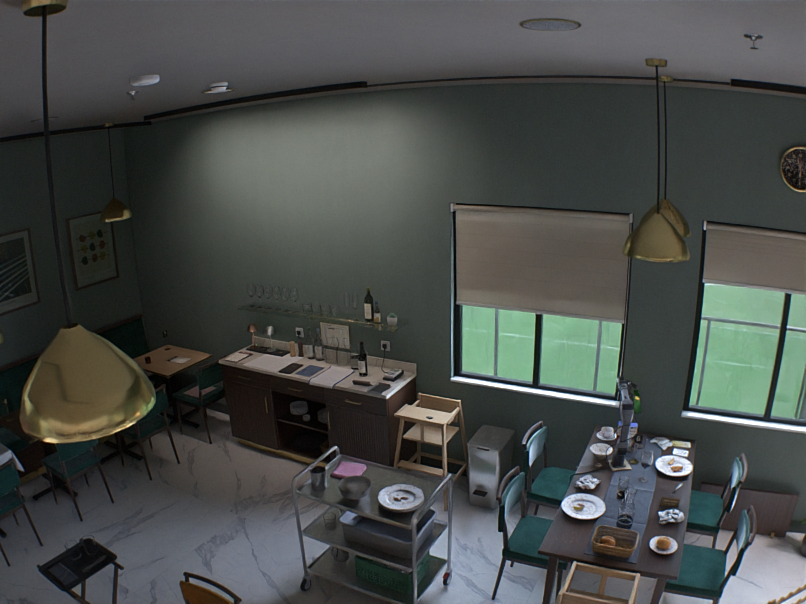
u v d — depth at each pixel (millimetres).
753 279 3503
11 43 1258
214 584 2672
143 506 4702
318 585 3809
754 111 3153
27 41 1288
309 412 5500
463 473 5103
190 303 6266
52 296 5607
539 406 4569
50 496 4747
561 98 3814
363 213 4877
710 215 3521
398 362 5092
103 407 1123
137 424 4970
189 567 3958
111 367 1178
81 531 4284
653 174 3650
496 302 4554
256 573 3926
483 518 4486
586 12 1521
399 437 4726
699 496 3671
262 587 3781
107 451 5620
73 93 2529
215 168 5556
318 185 5018
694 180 3513
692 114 3387
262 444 5559
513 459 4817
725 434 3837
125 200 6314
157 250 6323
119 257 6355
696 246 3631
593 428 4383
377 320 4931
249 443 5746
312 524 3715
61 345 1145
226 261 5812
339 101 4684
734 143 3294
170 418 6324
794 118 3015
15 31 1153
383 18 1695
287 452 5501
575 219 4067
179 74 2537
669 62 2362
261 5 1403
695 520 3421
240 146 5326
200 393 5658
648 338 3982
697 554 3093
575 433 4472
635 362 4078
